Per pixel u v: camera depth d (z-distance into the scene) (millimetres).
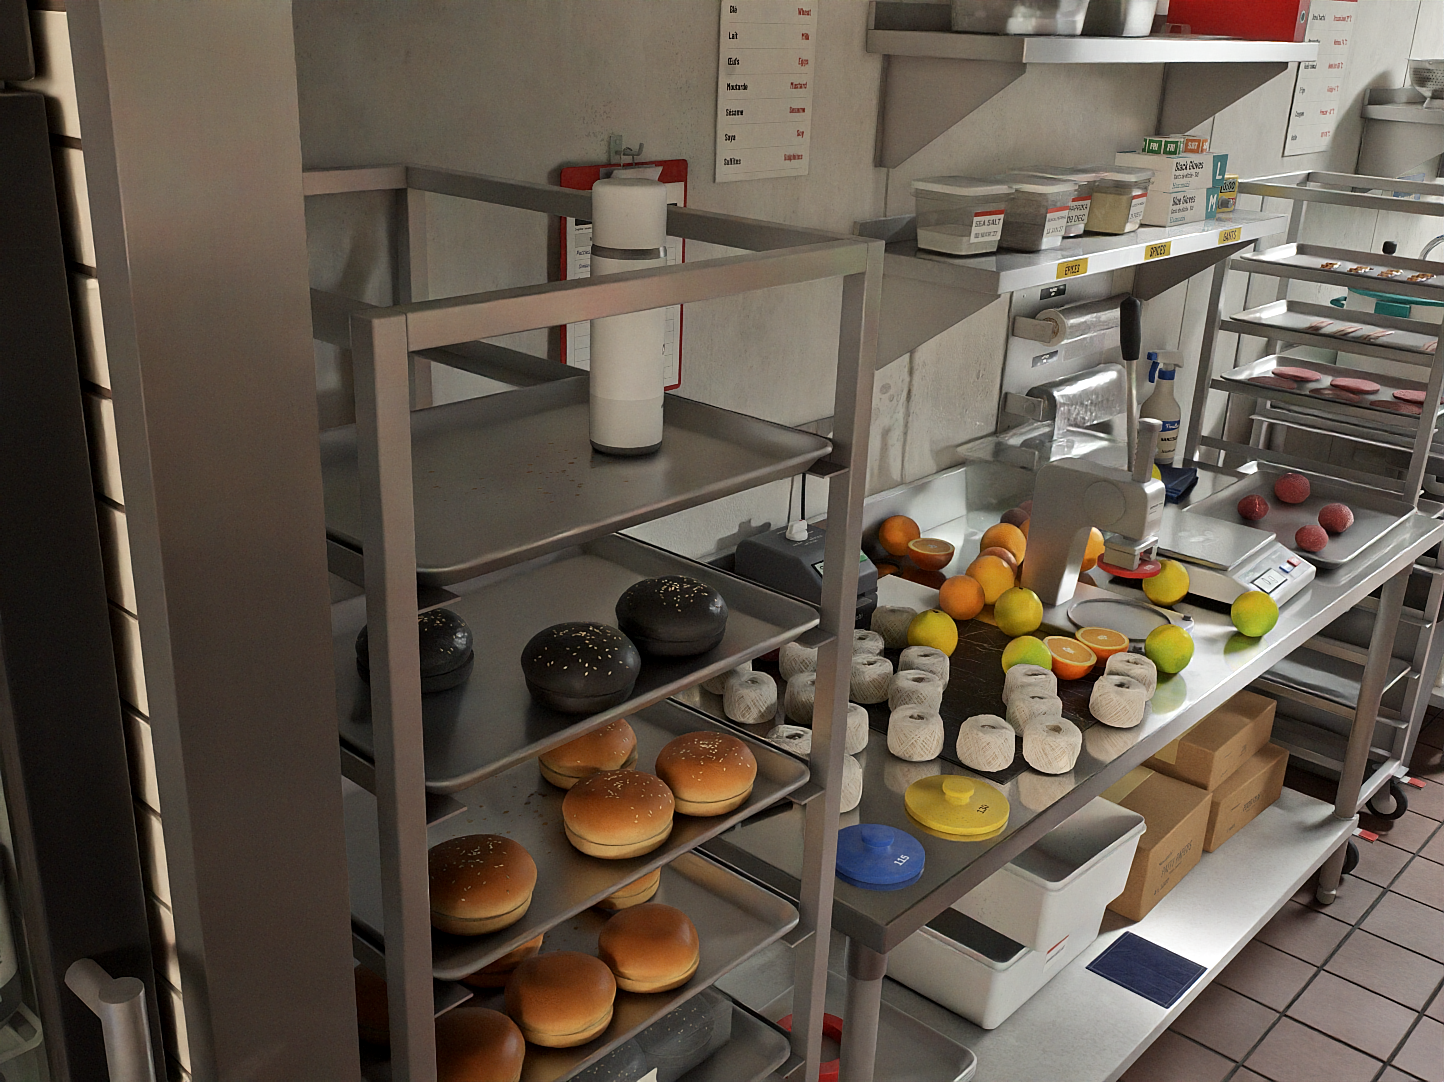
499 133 1730
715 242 1325
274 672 846
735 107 2015
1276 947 3009
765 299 2187
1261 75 2815
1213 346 3138
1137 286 3096
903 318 2342
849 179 2261
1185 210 2703
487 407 1366
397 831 990
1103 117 2804
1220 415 3659
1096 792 1860
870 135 2270
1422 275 3049
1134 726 1972
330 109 1554
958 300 2263
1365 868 3304
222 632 812
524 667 1175
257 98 741
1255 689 3755
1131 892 2688
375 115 1597
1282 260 3206
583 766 1351
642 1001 1344
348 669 1233
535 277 1834
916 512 2636
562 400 1429
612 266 1218
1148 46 2284
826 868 1440
